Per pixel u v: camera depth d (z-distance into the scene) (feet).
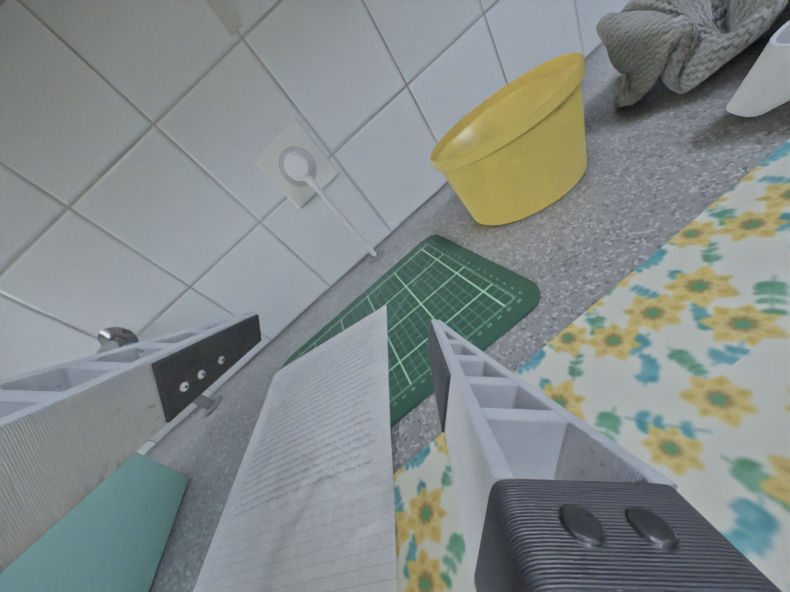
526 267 0.759
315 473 0.722
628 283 0.555
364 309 1.158
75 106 0.977
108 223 1.146
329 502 0.643
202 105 1.086
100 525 0.820
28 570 0.663
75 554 0.743
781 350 0.370
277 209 1.333
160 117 1.061
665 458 0.370
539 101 0.960
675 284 0.502
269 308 1.534
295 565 0.594
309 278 1.536
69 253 1.146
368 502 0.586
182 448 1.396
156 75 1.010
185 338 0.282
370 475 0.624
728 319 0.424
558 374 0.523
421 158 1.457
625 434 0.410
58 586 0.688
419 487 0.544
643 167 0.737
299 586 0.559
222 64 1.055
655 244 0.577
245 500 0.835
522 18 1.329
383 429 0.681
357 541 0.547
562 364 0.531
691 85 0.773
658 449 0.379
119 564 0.807
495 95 1.019
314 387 0.996
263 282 1.462
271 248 1.401
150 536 0.909
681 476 0.352
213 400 1.514
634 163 0.767
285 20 1.060
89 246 1.157
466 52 1.312
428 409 0.652
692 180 0.622
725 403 0.369
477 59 1.341
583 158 0.839
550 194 0.841
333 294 1.514
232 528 0.791
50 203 1.062
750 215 0.500
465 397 0.183
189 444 1.375
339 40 1.139
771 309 0.402
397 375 0.778
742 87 0.597
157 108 1.048
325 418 0.844
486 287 0.791
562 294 0.634
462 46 1.296
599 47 1.501
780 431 0.328
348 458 0.688
